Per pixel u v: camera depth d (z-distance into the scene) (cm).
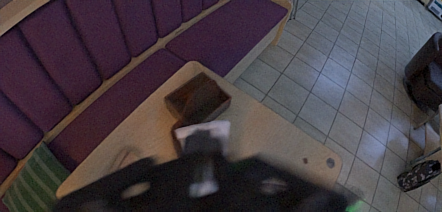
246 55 139.3
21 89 61.7
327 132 159.9
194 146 12.4
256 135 69.6
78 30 75.9
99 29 83.4
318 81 188.3
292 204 8.7
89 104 98.9
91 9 74.9
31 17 54.0
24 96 63.7
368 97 188.1
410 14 354.3
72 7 67.5
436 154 141.9
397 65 229.5
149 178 9.8
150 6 103.7
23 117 67.2
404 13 344.9
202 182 17.6
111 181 8.2
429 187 139.9
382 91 196.6
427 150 143.1
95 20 79.4
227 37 135.6
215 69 120.0
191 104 62.4
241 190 7.5
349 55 218.7
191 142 12.9
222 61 123.4
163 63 116.8
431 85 161.7
